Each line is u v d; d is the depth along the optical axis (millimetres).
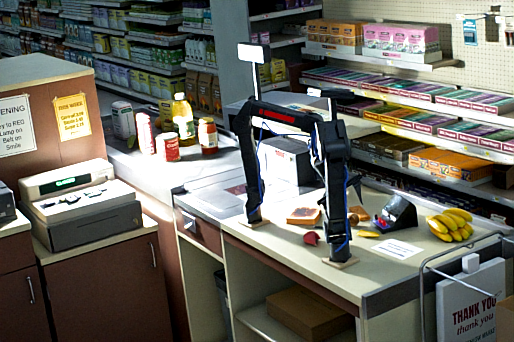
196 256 3311
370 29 4574
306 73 5164
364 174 4776
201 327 3399
